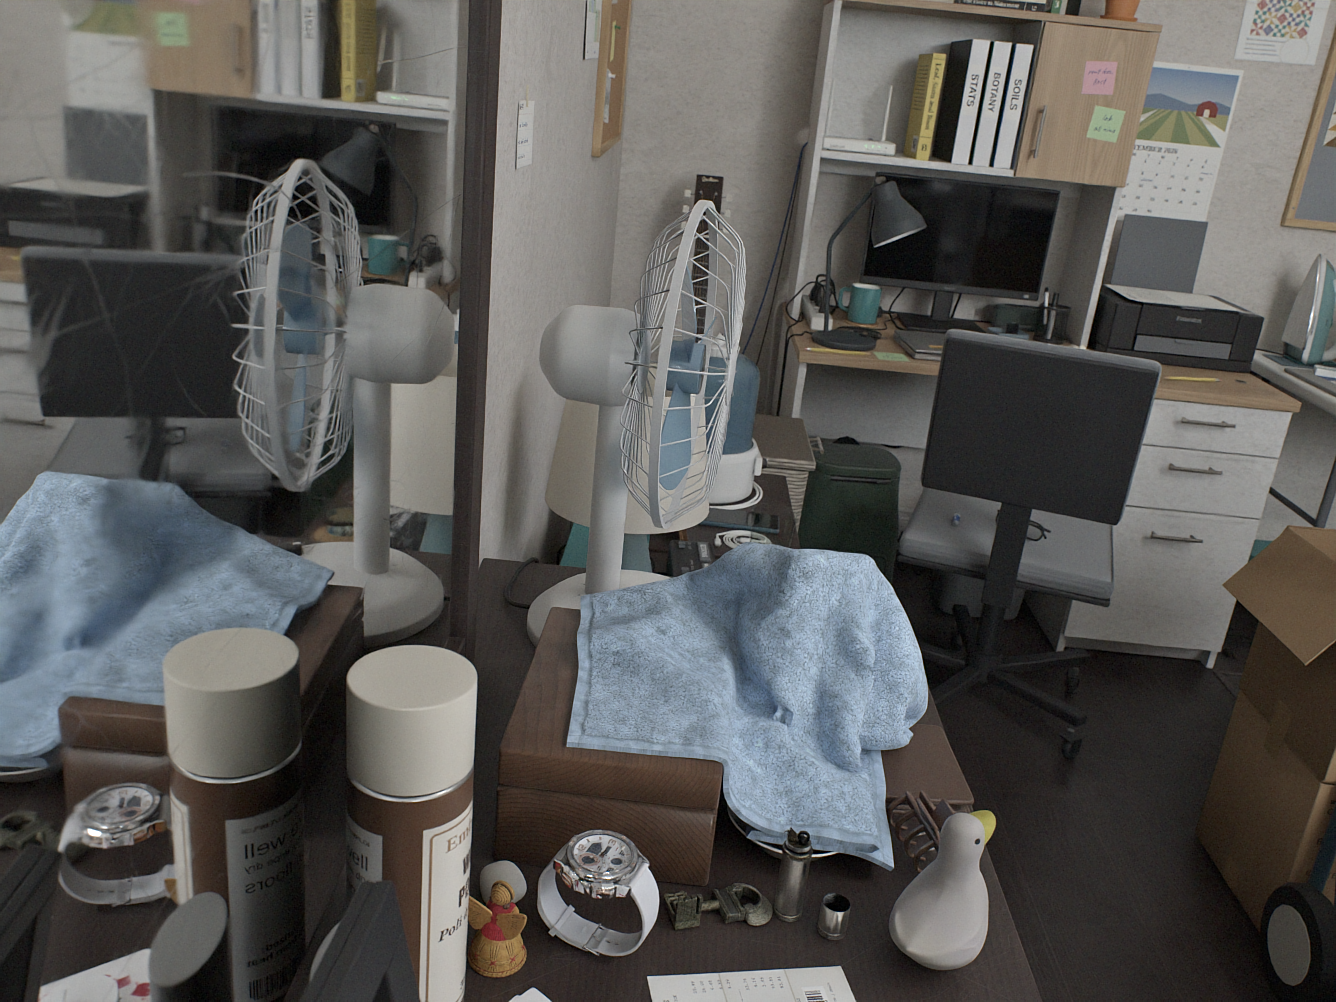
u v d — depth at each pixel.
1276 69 3.068
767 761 0.838
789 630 0.873
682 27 3.082
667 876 0.783
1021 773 2.450
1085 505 2.208
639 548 1.524
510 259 1.370
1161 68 3.073
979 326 3.228
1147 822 2.325
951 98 2.968
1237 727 2.176
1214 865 2.212
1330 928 1.787
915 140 2.947
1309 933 1.814
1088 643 3.030
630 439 1.055
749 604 0.910
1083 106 2.830
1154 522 2.843
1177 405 2.737
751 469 2.173
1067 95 2.822
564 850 0.708
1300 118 3.109
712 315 1.151
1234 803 2.159
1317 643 1.826
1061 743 2.581
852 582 0.892
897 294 3.313
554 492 1.468
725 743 0.784
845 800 0.821
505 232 1.312
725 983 0.704
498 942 0.690
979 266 3.082
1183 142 3.136
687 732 0.790
